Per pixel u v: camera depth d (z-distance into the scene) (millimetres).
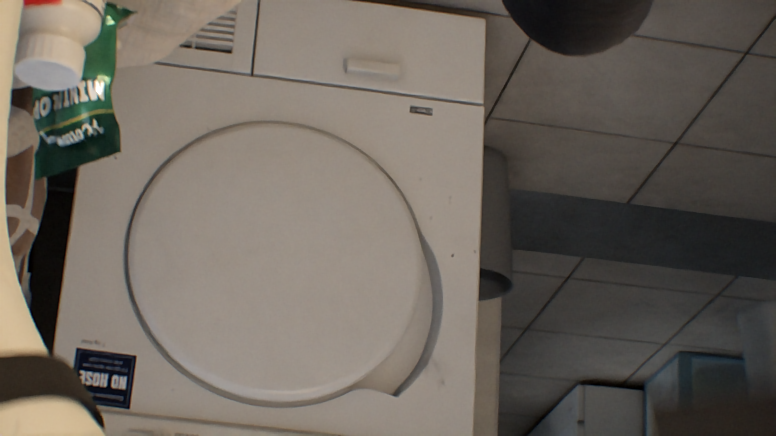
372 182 2413
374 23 2534
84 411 357
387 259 2370
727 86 2769
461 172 2464
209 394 2265
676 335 3941
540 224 3348
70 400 352
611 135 2970
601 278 3620
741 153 3005
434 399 2320
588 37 1076
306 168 2401
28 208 2155
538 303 3786
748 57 2672
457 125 2494
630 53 2686
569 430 4291
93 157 1071
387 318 2336
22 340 353
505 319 3897
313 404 2286
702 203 3220
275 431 2251
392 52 2520
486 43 2685
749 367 3722
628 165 3080
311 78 2478
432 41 2540
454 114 2500
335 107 2468
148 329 2292
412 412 2307
